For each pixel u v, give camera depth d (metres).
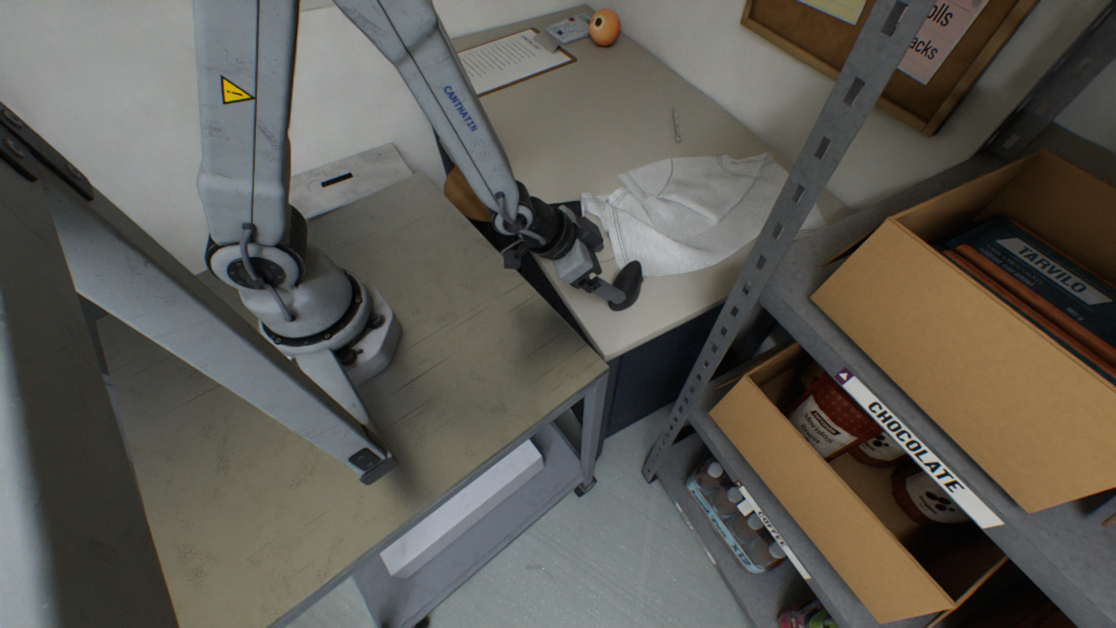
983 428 0.385
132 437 0.604
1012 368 0.361
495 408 0.620
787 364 0.843
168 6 0.985
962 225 0.546
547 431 1.172
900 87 0.725
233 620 0.489
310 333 0.559
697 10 1.040
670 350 1.055
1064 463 0.347
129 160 1.154
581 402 1.253
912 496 0.720
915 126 0.724
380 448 0.482
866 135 0.815
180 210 1.297
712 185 0.908
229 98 0.340
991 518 0.392
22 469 0.083
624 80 1.153
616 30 1.196
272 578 0.510
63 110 1.028
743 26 0.949
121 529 0.094
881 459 0.756
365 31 0.333
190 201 1.291
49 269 0.133
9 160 0.153
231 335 0.271
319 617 1.140
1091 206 0.451
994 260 0.467
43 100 1.002
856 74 0.338
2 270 0.113
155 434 0.606
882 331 0.437
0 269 0.113
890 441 0.715
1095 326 0.421
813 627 0.855
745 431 0.737
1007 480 0.378
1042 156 0.469
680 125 1.043
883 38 0.313
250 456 0.587
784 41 0.862
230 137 0.362
